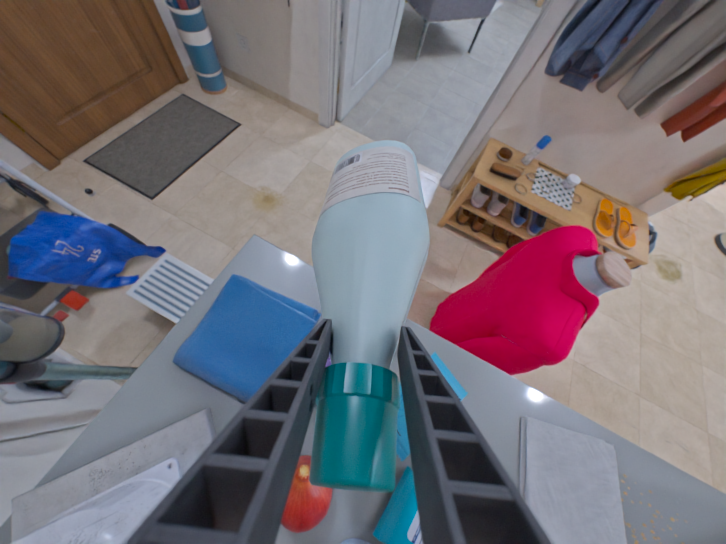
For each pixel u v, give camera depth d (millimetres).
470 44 2658
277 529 58
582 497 381
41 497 288
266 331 402
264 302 418
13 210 1312
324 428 96
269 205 1545
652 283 1747
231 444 61
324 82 1585
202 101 1797
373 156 221
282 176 1644
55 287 1201
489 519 52
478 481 62
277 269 455
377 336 119
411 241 152
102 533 231
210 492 54
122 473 305
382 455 90
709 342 1624
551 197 1272
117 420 340
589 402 1359
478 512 52
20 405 641
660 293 1723
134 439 335
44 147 1369
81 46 1310
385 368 109
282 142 1757
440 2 2019
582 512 373
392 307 129
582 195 1314
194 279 1092
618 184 1297
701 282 1817
